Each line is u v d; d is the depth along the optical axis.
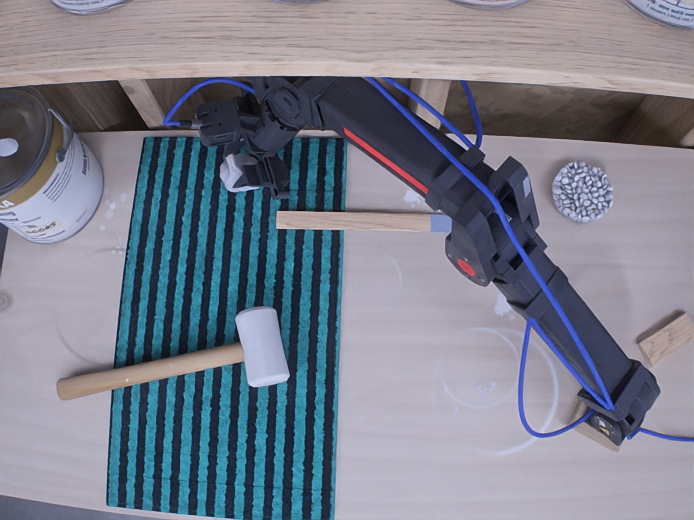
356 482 0.815
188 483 0.814
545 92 1.091
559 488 0.803
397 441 0.828
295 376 0.850
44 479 0.821
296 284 0.883
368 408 0.841
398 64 0.434
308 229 0.904
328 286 0.881
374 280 0.887
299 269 0.889
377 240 0.902
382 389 0.847
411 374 0.851
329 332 0.865
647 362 0.839
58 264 0.905
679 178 0.916
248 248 0.899
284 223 0.899
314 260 0.892
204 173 0.931
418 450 0.824
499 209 0.576
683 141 0.929
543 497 0.801
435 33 0.439
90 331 0.877
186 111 1.053
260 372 0.799
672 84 0.427
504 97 1.119
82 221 0.904
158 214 0.916
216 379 0.851
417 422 0.834
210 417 0.837
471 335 0.863
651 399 0.693
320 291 0.880
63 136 0.792
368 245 0.900
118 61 0.441
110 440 0.831
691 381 0.834
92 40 0.448
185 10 0.451
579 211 0.886
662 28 0.439
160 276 0.891
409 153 0.610
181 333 0.869
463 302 0.875
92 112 0.933
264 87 0.722
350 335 0.867
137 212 0.918
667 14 0.426
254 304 0.878
